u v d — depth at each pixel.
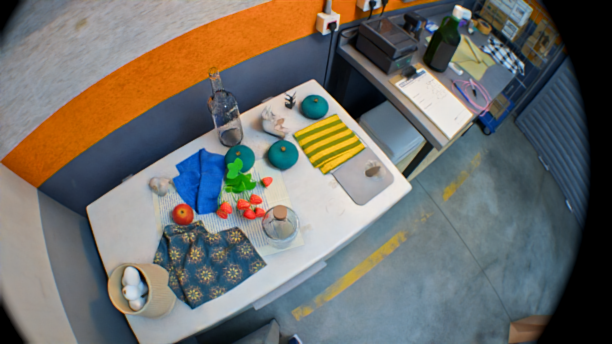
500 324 1.236
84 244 0.847
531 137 1.893
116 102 0.691
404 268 1.502
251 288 0.706
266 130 0.901
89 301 0.663
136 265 0.586
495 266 1.444
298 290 1.469
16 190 0.546
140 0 0.500
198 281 0.708
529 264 1.408
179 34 0.652
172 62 0.714
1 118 0.426
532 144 1.898
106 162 0.838
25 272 0.434
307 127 0.904
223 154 0.894
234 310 0.679
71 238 0.772
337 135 0.902
